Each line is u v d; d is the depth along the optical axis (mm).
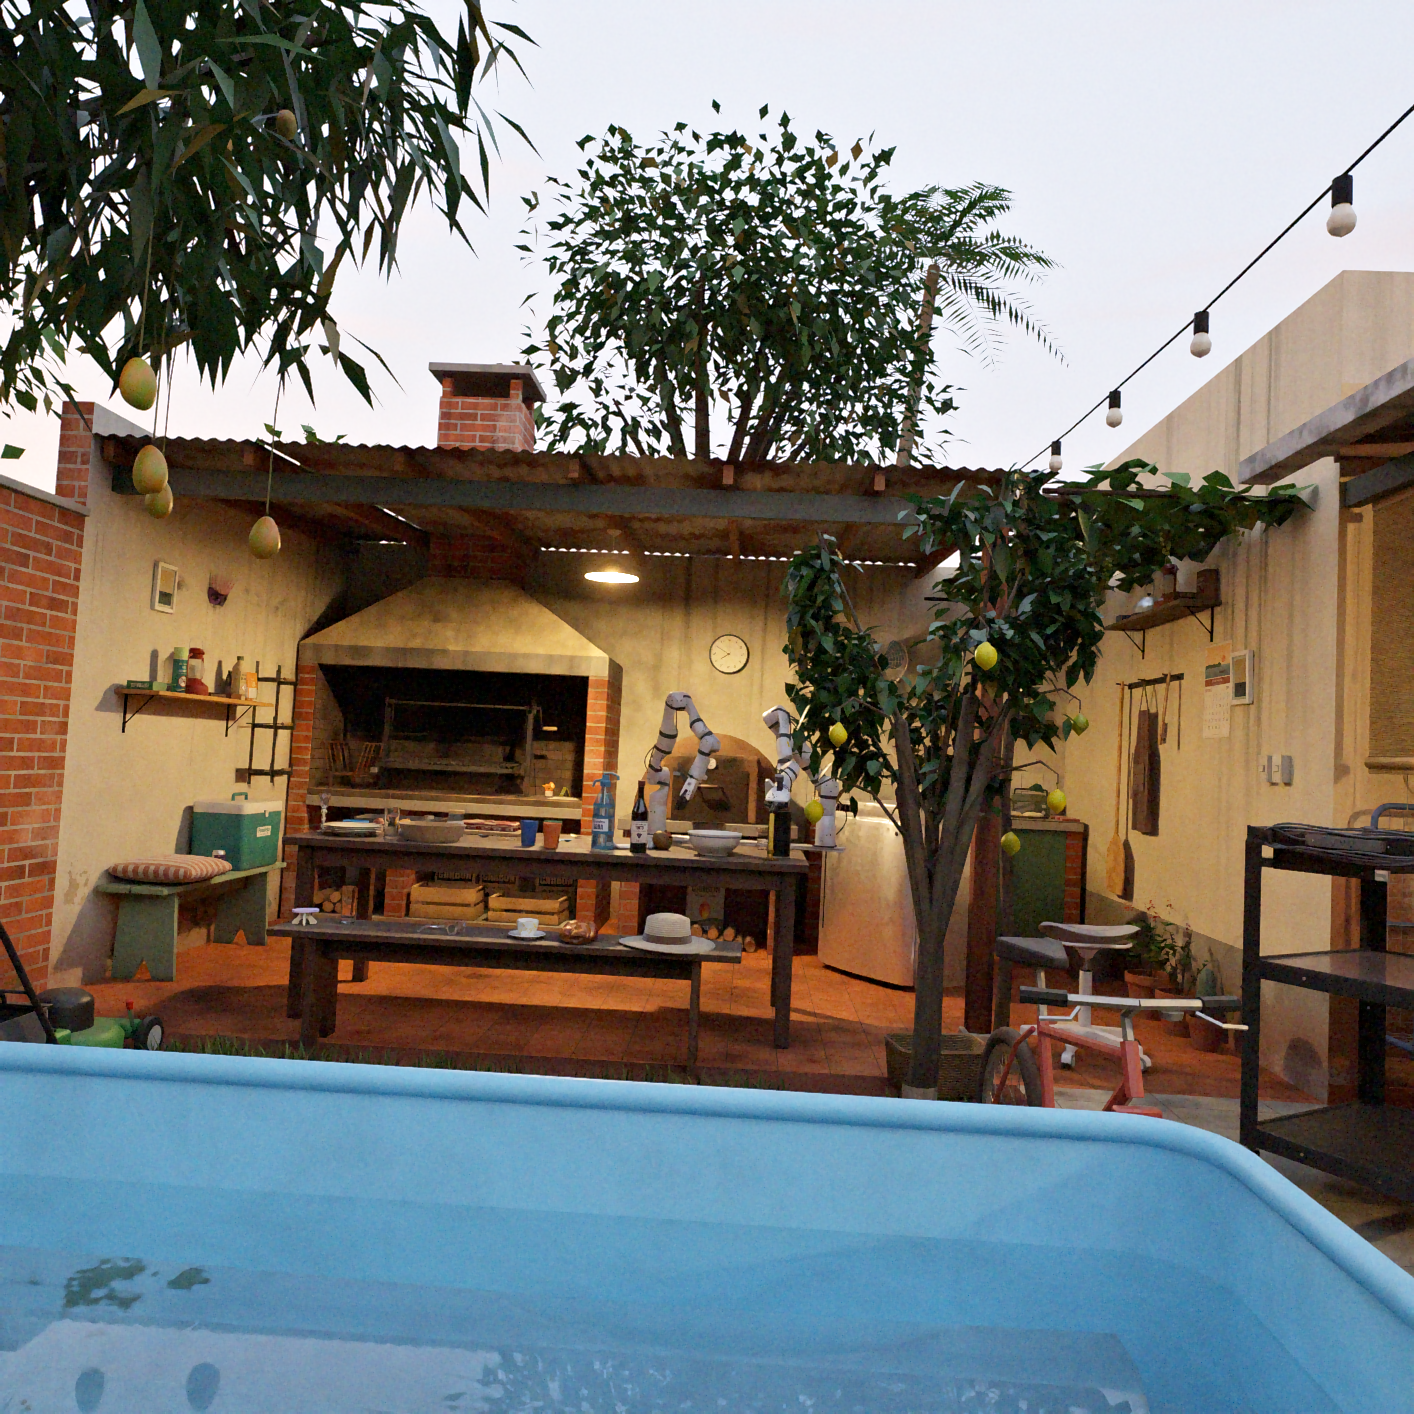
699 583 7661
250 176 2375
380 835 4706
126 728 5097
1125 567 6002
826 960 6065
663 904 7382
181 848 5648
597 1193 1418
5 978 4340
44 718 4502
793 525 6224
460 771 7514
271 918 6770
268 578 6500
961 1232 1397
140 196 2191
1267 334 4754
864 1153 1404
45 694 4501
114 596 4952
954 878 3341
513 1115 1424
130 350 3361
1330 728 4081
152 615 5271
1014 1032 2754
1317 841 2919
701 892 7159
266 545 3003
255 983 5047
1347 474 4104
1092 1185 1391
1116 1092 2090
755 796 6502
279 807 6043
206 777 5872
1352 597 4078
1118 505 4378
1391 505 3876
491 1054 3755
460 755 7521
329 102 3292
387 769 7188
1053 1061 4387
